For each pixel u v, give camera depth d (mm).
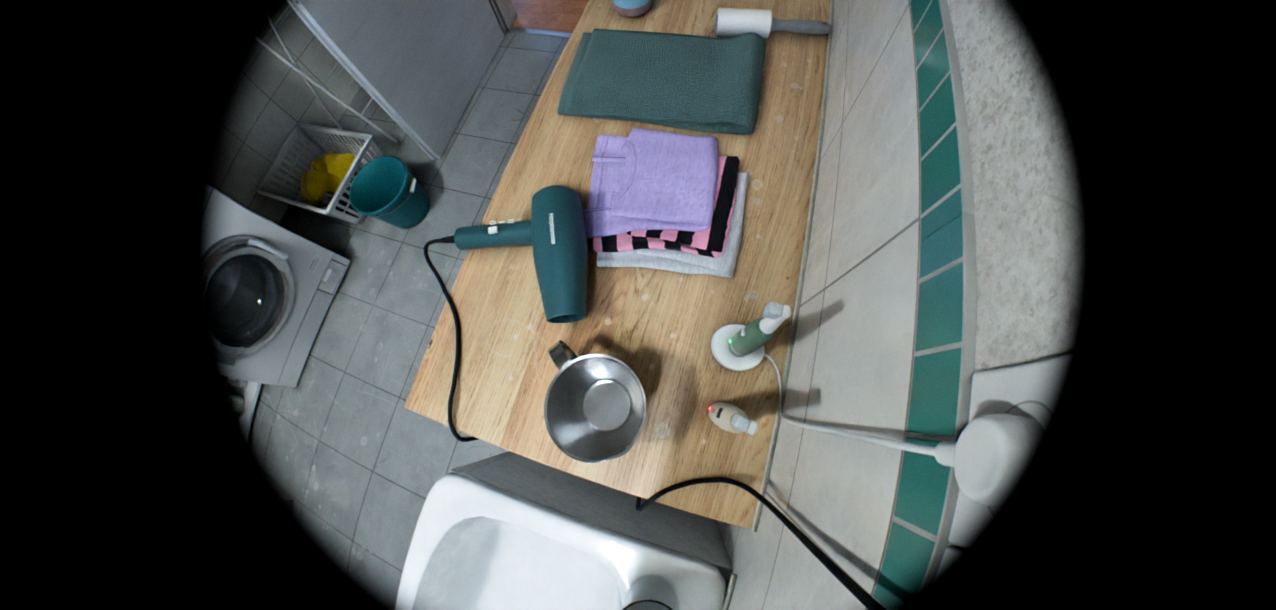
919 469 191
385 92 1394
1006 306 168
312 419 1403
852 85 513
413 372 1449
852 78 519
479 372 545
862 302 333
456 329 564
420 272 1600
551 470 738
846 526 247
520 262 602
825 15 746
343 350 1501
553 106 709
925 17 303
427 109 1639
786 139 644
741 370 508
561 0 2153
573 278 516
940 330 209
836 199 485
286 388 1456
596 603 563
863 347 308
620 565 477
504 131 1830
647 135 647
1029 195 165
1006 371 148
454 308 578
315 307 1490
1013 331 159
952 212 223
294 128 1673
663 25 764
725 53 690
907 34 341
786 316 290
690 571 468
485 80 1966
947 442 153
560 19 2090
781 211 598
